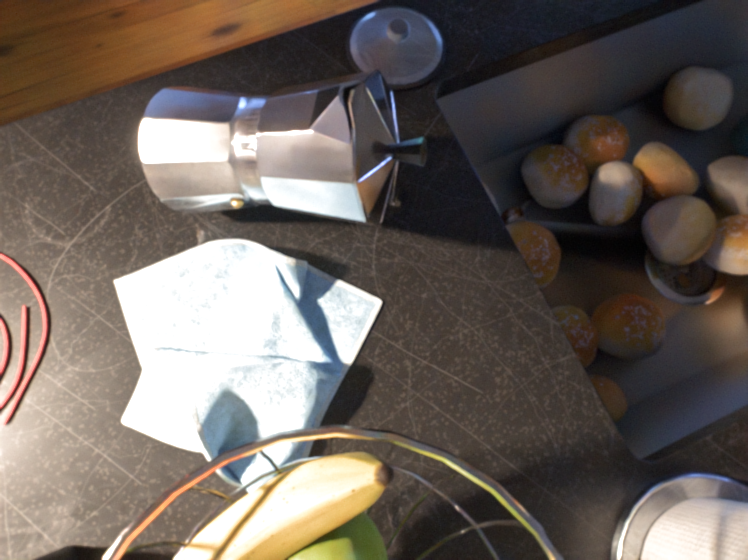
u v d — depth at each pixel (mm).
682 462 414
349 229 461
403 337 435
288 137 343
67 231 452
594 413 423
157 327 429
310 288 442
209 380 380
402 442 256
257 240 456
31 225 453
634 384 661
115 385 417
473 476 252
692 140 766
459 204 472
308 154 340
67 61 1517
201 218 460
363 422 415
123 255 448
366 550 288
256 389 386
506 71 544
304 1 1606
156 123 374
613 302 641
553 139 759
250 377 384
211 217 460
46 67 1509
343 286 444
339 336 431
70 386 415
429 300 445
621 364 668
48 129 480
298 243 456
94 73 1508
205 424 372
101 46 1535
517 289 451
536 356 435
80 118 484
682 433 468
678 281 724
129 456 402
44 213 456
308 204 366
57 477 396
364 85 331
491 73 535
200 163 371
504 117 643
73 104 488
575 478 408
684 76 722
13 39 1532
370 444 410
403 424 415
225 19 1577
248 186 377
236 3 1596
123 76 1509
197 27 1566
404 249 458
